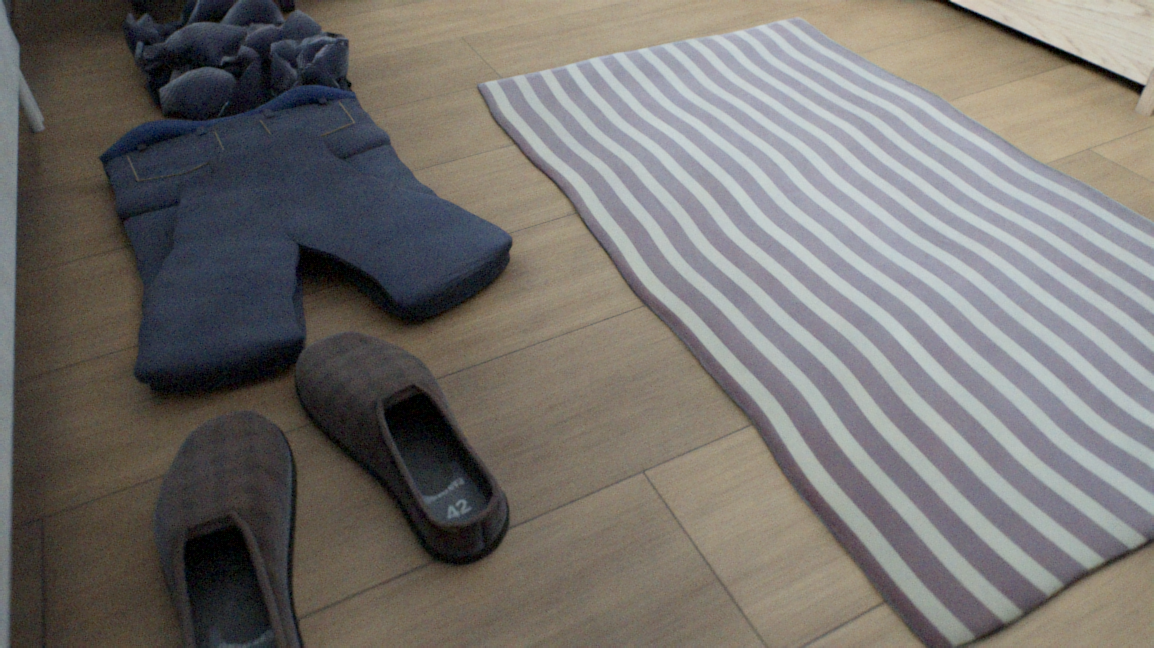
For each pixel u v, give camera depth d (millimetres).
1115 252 937
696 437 754
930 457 725
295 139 1026
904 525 668
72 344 862
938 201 1023
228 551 657
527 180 1086
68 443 761
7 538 518
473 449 710
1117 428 744
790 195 1039
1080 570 635
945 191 1039
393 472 684
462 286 872
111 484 725
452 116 1222
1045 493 690
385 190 962
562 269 943
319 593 643
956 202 1021
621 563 658
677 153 1119
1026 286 897
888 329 850
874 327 852
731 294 893
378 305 880
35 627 625
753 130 1163
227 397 801
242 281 836
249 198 940
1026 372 800
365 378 730
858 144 1130
